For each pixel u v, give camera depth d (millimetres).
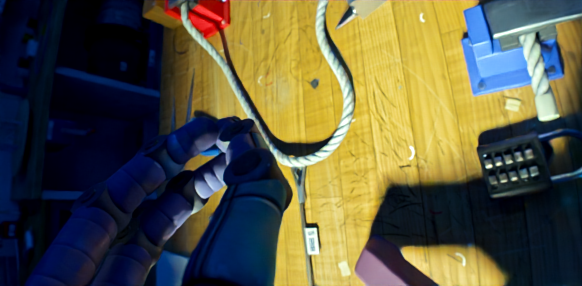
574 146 226
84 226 67
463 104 288
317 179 377
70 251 61
